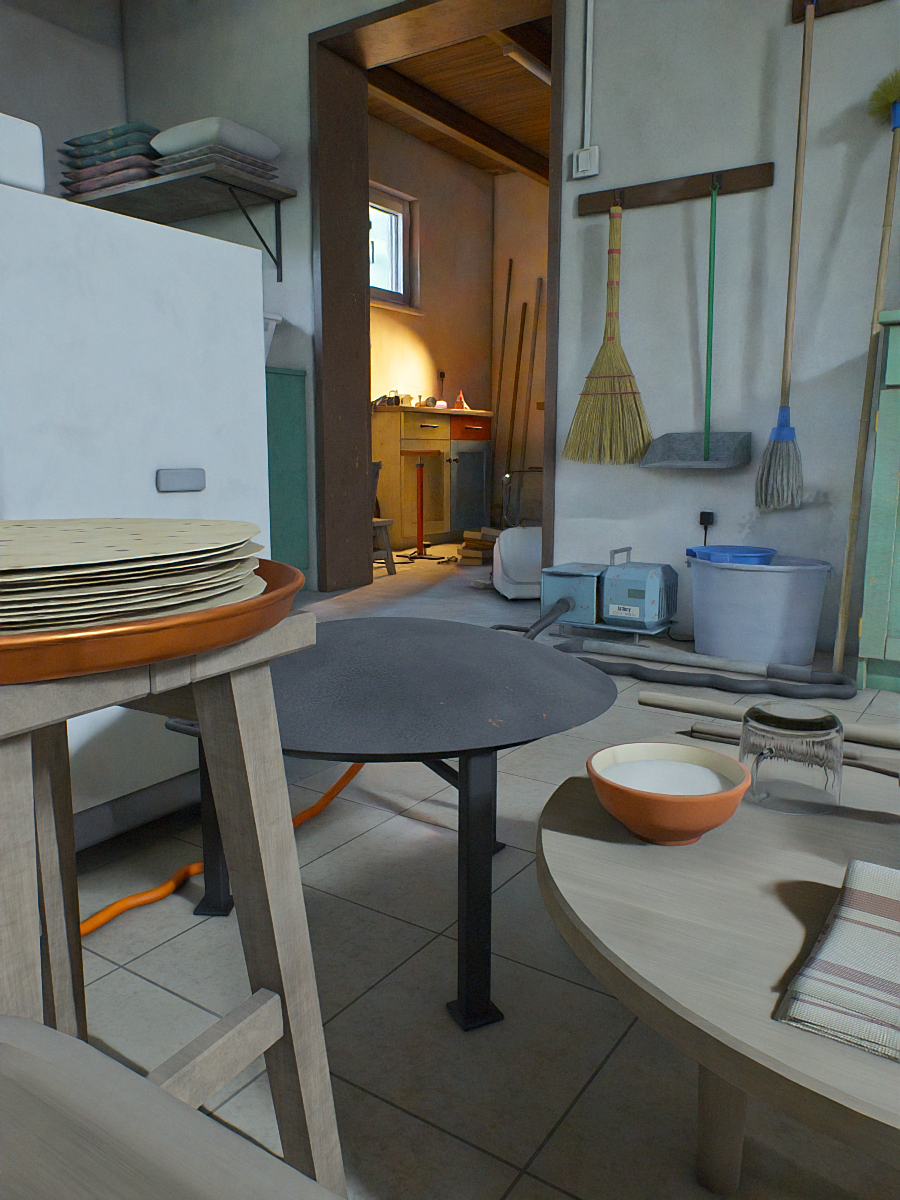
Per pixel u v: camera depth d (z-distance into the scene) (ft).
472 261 20.082
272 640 1.826
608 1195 2.218
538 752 5.475
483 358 20.839
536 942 3.358
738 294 8.291
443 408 17.146
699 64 8.210
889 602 6.697
